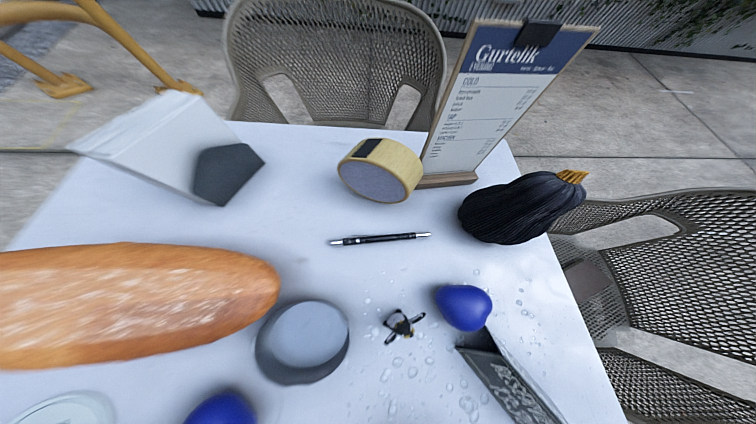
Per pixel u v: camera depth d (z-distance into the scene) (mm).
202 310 150
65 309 132
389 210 293
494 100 188
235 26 462
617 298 566
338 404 192
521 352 229
